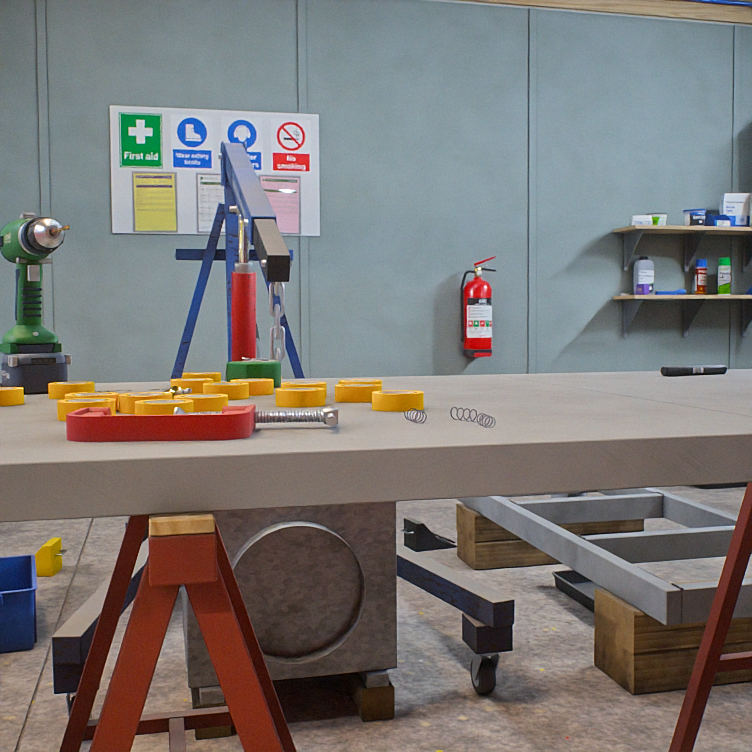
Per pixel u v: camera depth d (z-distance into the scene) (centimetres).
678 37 494.9
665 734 192.9
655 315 501.4
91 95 426.8
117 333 435.9
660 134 495.7
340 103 454.2
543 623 264.0
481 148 472.6
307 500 71.5
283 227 450.4
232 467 70.0
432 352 472.9
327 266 457.5
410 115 462.9
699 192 503.3
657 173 496.7
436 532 377.3
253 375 134.8
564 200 485.0
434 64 464.2
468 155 471.2
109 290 433.9
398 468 73.0
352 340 462.7
